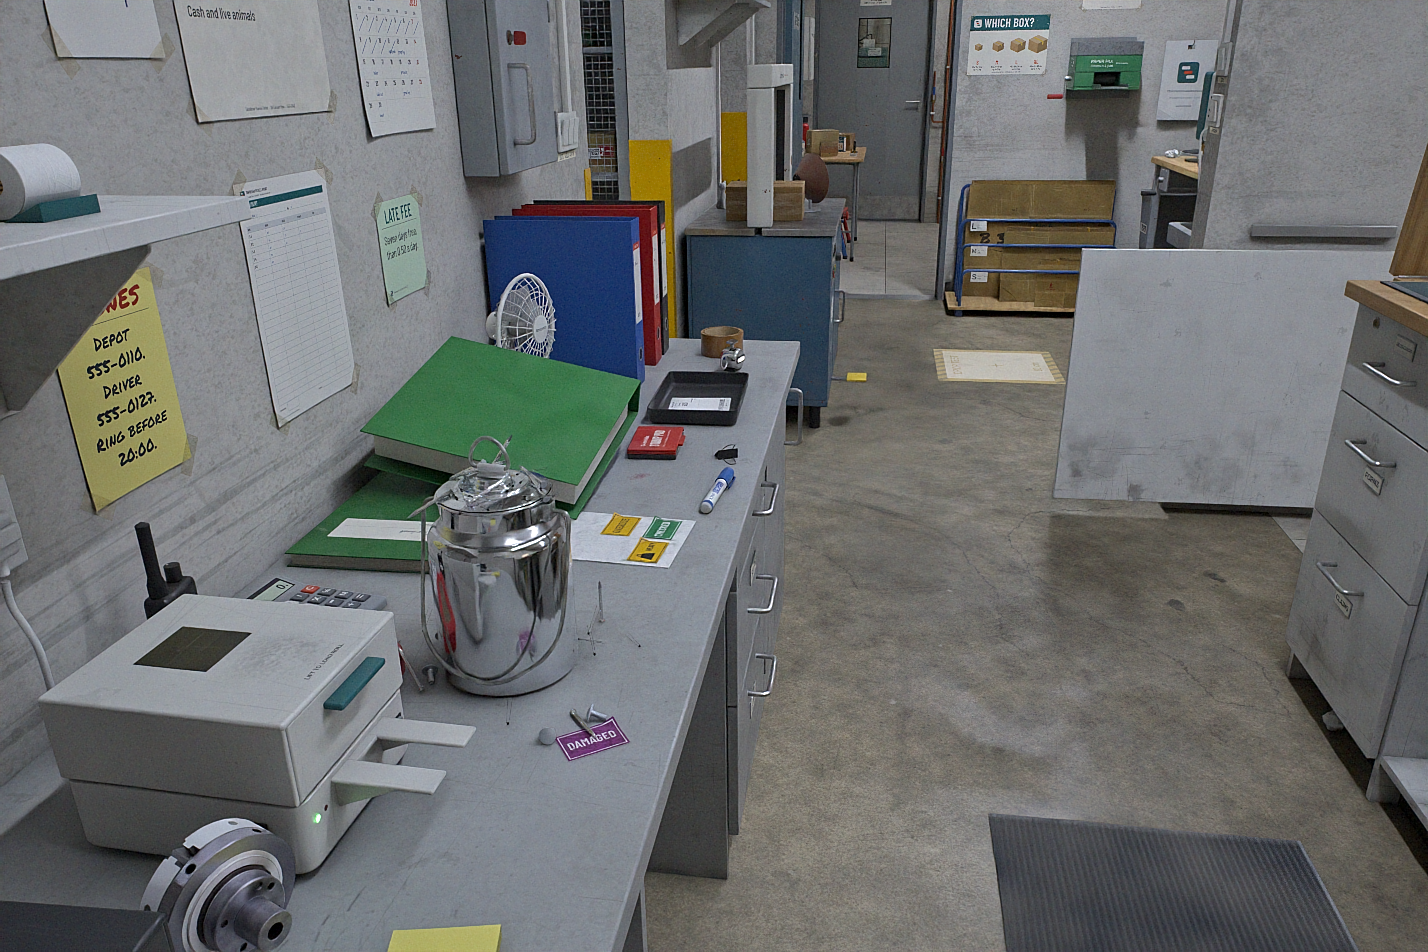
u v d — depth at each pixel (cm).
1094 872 181.6
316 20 134.9
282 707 75.5
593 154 392.4
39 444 93.3
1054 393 444.9
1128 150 575.6
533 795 88.2
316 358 138.7
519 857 81.3
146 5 103.9
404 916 75.8
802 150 724.7
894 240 834.3
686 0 363.7
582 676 105.3
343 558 128.4
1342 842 188.4
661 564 128.3
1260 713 225.8
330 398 143.1
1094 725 222.7
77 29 95.2
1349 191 288.2
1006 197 580.5
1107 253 296.6
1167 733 219.6
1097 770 208.5
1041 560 296.5
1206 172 299.6
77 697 77.1
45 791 89.6
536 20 194.1
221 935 67.5
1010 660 247.3
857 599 276.5
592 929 74.4
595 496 149.4
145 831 80.1
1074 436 317.9
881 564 295.6
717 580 124.5
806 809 198.9
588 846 82.3
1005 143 584.2
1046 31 559.8
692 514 142.9
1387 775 196.0
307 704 76.3
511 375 156.8
